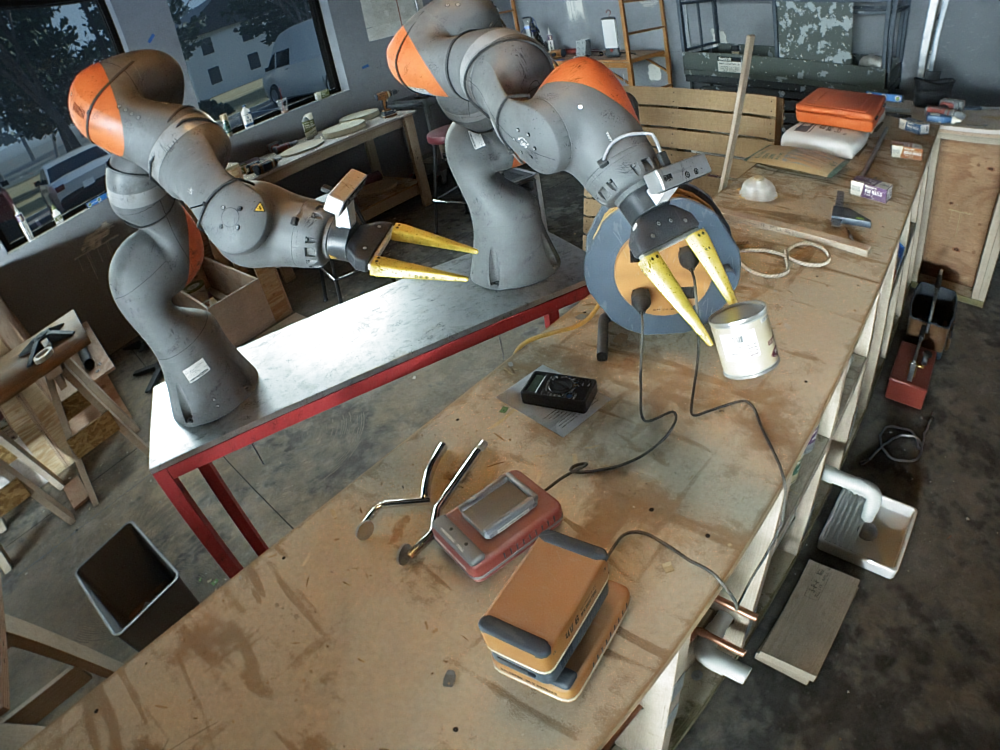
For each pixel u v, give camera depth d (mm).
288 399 1255
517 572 622
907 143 1856
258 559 881
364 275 4018
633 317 1109
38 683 1686
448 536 801
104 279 3727
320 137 4413
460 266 1632
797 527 1603
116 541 1640
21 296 3251
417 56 867
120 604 1658
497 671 673
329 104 4698
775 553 1696
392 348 1345
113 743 619
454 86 857
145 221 977
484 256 1466
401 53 891
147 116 747
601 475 911
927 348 2281
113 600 1634
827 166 1724
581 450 963
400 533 886
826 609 1452
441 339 1339
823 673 1362
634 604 716
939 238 2615
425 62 860
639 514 835
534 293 1433
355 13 4520
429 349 1336
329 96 4702
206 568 2093
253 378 1323
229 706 663
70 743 625
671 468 893
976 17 3129
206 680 699
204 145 760
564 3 5326
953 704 1187
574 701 623
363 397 2848
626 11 4947
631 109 697
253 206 740
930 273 2756
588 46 4979
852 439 1991
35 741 634
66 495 2608
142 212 952
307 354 1398
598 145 681
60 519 2453
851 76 3302
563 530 838
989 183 2278
